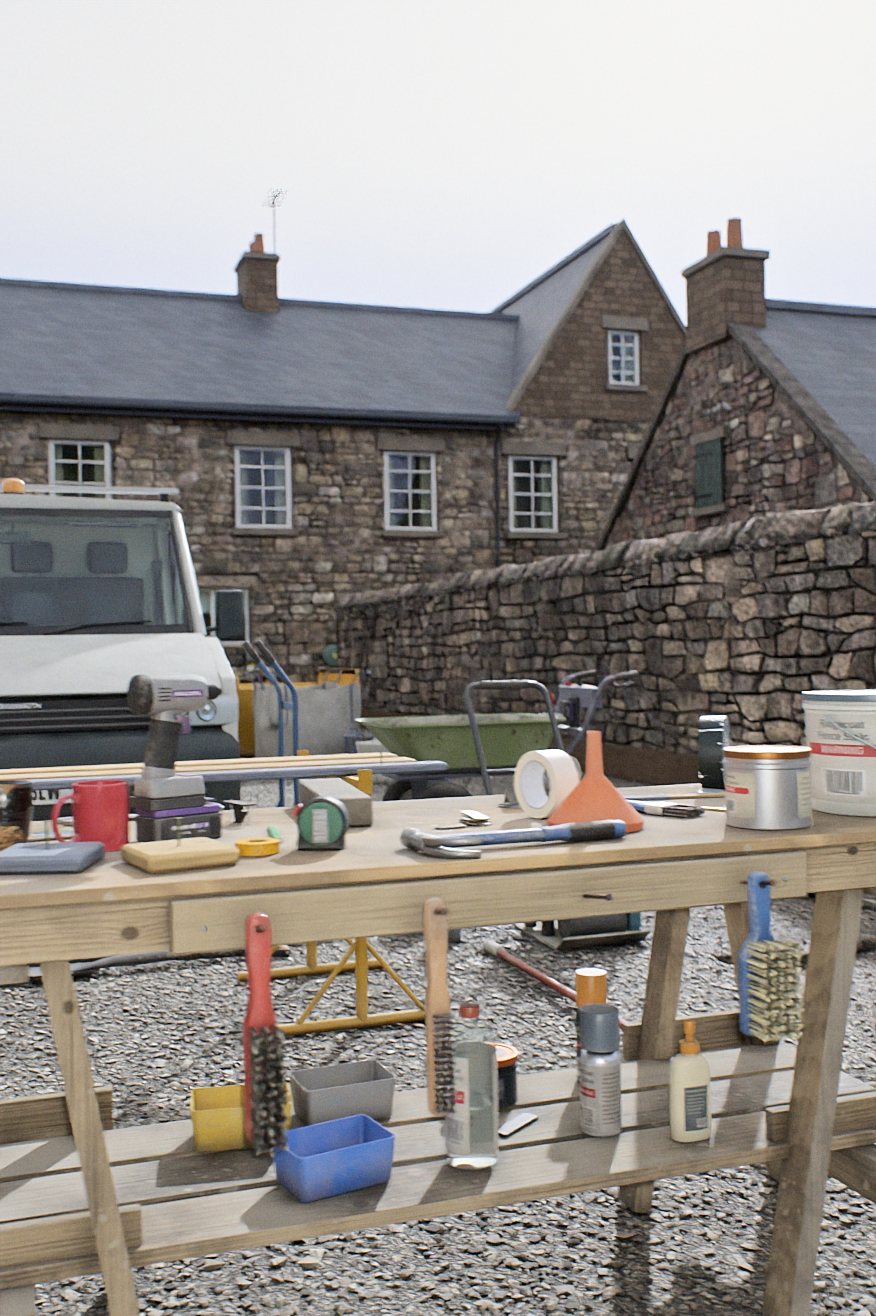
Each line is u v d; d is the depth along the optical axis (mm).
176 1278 2210
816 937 2025
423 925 1676
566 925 4629
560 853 1753
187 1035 3630
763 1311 2012
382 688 17229
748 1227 2365
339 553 23473
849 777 2073
